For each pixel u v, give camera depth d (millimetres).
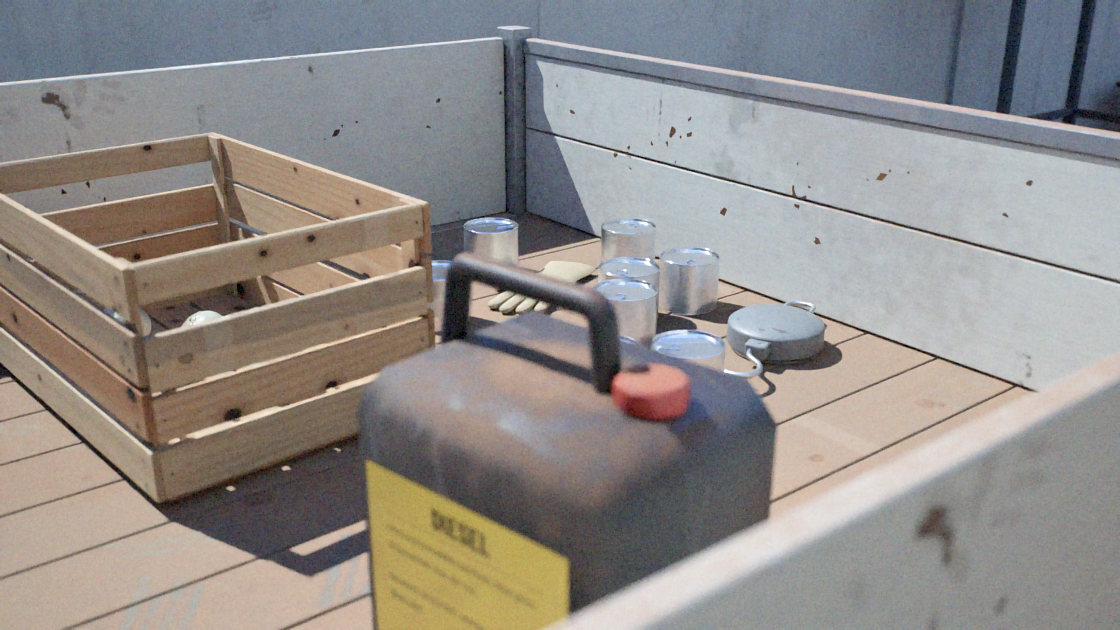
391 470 868
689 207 2051
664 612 476
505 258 2032
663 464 772
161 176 1966
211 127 1997
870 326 1785
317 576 1157
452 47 2263
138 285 1174
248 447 1323
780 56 4362
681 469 779
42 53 2697
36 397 1565
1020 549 682
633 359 904
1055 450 672
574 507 740
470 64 2302
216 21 2938
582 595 760
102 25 2764
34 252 1375
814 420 1501
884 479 583
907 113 1637
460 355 911
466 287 926
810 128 1789
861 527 553
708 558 513
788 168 1844
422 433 835
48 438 1448
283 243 1279
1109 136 1413
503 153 2421
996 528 652
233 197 1803
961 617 657
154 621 1085
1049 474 677
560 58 2243
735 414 839
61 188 1866
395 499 875
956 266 1635
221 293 1891
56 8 2687
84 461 1389
